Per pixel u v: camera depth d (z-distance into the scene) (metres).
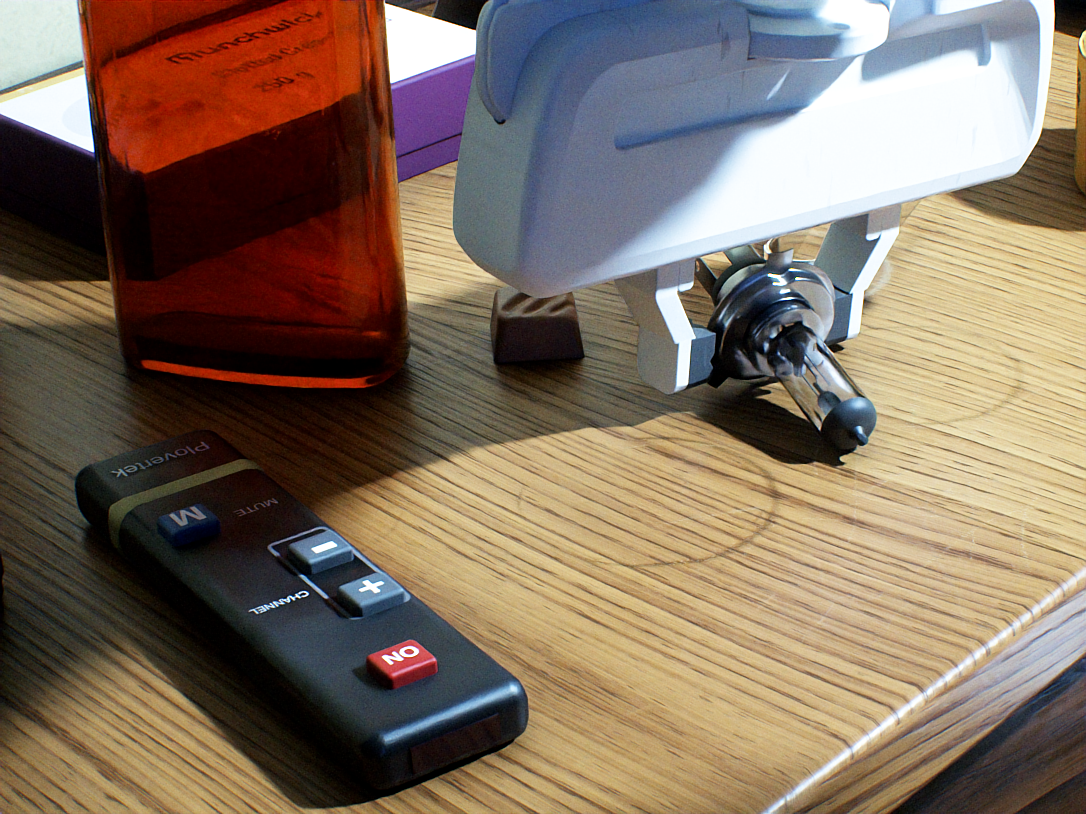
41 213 0.901
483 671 0.606
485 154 0.682
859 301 0.778
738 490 0.712
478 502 0.713
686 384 0.746
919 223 0.871
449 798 0.589
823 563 0.675
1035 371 0.768
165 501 0.686
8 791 0.598
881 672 0.627
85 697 0.633
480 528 0.700
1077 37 1.035
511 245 0.679
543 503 0.711
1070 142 0.932
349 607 0.631
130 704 0.629
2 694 0.635
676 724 0.612
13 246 0.891
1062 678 0.713
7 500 0.726
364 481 0.727
